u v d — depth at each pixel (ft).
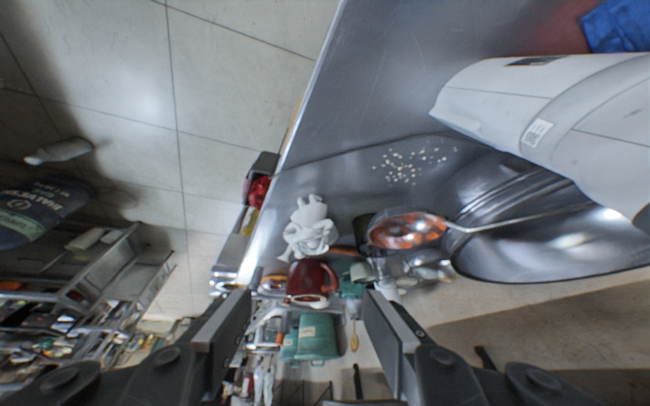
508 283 1.154
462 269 1.032
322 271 1.854
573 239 1.204
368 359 3.125
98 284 5.032
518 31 0.674
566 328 1.459
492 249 1.322
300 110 0.880
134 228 5.466
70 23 2.492
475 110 0.642
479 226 0.749
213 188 4.704
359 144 1.003
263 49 2.700
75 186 4.277
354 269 1.897
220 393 12.914
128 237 5.577
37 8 2.389
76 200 4.216
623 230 1.078
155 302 11.991
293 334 4.408
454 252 0.900
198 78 2.960
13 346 3.723
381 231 1.025
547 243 1.262
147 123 3.489
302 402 4.488
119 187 4.664
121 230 5.319
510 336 1.720
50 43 2.641
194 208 5.263
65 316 4.488
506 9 0.633
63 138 3.696
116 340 9.265
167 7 2.388
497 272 1.200
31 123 3.474
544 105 0.456
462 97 0.696
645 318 1.201
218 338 0.196
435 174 1.156
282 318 3.813
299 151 1.033
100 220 5.648
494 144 0.656
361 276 1.802
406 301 2.830
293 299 1.784
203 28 2.534
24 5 2.369
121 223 5.764
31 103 3.220
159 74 2.919
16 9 2.395
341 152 1.039
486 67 0.667
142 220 5.658
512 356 1.668
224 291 3.293
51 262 4.549
